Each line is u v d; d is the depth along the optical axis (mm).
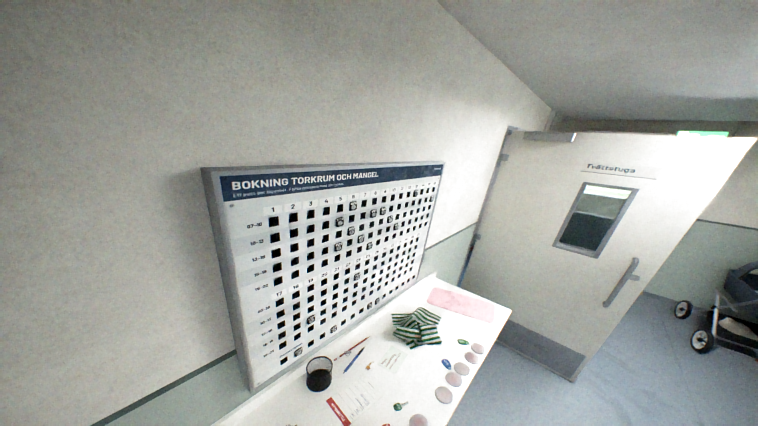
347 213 669
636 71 1112
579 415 1477
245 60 409
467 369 910
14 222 298
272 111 470
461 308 1251
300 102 504
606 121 2668
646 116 2260
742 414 1556
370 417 734
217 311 541
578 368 1636
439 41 753
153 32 324
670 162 1153
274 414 723
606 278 1419
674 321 2411
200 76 375
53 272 338
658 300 2751
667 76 1147
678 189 1157
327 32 491
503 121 1436
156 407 519
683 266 2586
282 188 497
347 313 862
